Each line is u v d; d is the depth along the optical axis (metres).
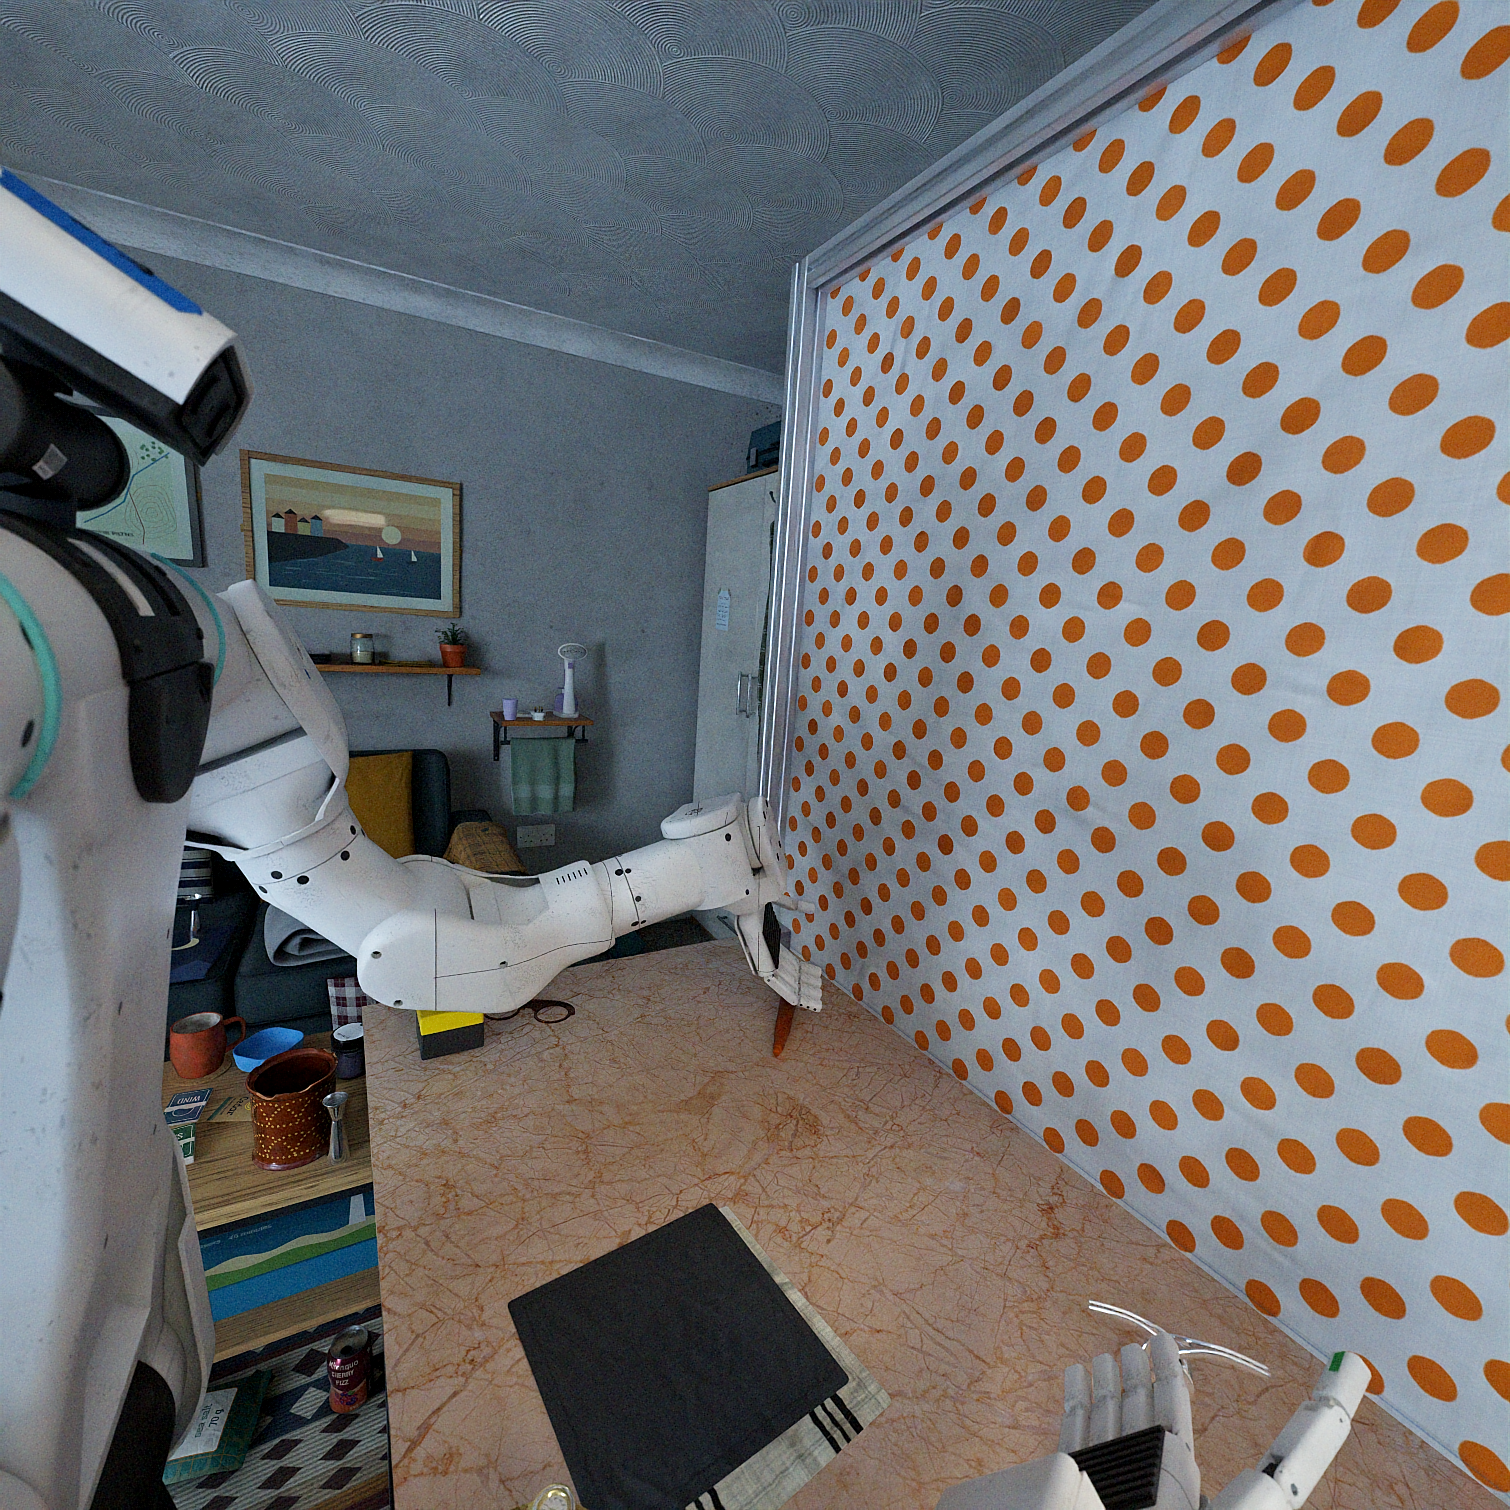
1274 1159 0.556
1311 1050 0.532
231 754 0.510
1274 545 0.540
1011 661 0.755
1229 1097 0.583
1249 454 0.553
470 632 2.557
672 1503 0.418
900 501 0.893
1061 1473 0.281
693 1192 0.651
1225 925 0.581
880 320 0.913
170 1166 0.412
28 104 1.521
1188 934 0.606
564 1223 0.609
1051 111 0.646
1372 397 0.487
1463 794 0.454
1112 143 0.639
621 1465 0.435
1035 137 0.666
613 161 1.580
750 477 2.506
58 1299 0.277
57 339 0.231
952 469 0.817
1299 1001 0.537
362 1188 1.151
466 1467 0.432
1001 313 0.750
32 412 0.235
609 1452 0.442
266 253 2.064
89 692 0.227
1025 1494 0.276
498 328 2.405
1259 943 0.559
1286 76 0.523
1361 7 0.484
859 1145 0.725
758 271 2.027
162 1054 0.366
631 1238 0.599
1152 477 0.619
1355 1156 0.511
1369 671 0.493
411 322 2.292
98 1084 0.279
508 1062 0.820
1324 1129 0.526
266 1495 1.055
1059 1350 0.528
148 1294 0.397
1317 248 0.510
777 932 0.895
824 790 1.057
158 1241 0.402
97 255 0.231
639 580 2.819
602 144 1.525
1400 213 0.470
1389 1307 0.497
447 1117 0.726
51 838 0.230
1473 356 0.443
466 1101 0.751
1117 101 0.618
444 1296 0.538
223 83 1.418
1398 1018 0.487
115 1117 0.297
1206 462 0.580
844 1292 0.563
